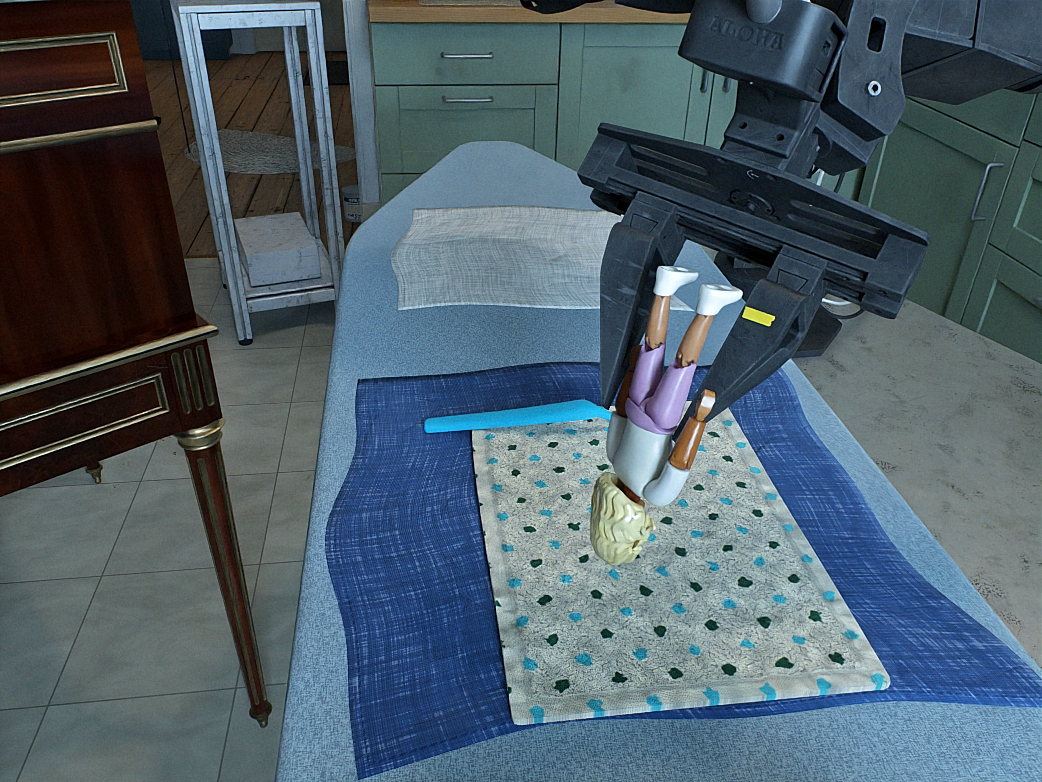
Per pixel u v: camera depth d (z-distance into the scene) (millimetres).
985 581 704
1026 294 1854
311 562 477
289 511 1849
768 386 648
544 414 575
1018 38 384
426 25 2182
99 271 900
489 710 394
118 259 907
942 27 366
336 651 422
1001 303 1946
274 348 2466
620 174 379
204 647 1525
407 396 625
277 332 2550
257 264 2440
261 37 6177
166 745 1356
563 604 446
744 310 341
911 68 401
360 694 400
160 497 1880
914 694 407
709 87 2362
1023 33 384
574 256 857
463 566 474
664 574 466
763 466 560
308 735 381
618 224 366
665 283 340
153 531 1785
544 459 555
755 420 607
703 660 416
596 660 415
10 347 873
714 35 279
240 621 1238
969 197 2039
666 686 402
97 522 1805
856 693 407
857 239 360
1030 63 386
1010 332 1922
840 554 489
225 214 2265
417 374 653
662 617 440
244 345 2473
